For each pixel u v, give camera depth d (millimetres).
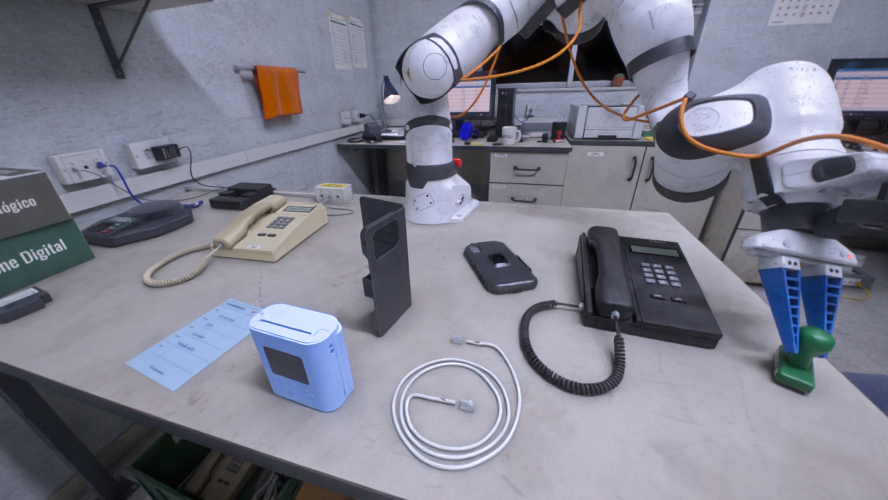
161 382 358
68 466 792
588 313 410
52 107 774
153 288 539
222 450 305
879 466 254
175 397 340
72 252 614
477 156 2319
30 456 788
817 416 296
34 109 744
